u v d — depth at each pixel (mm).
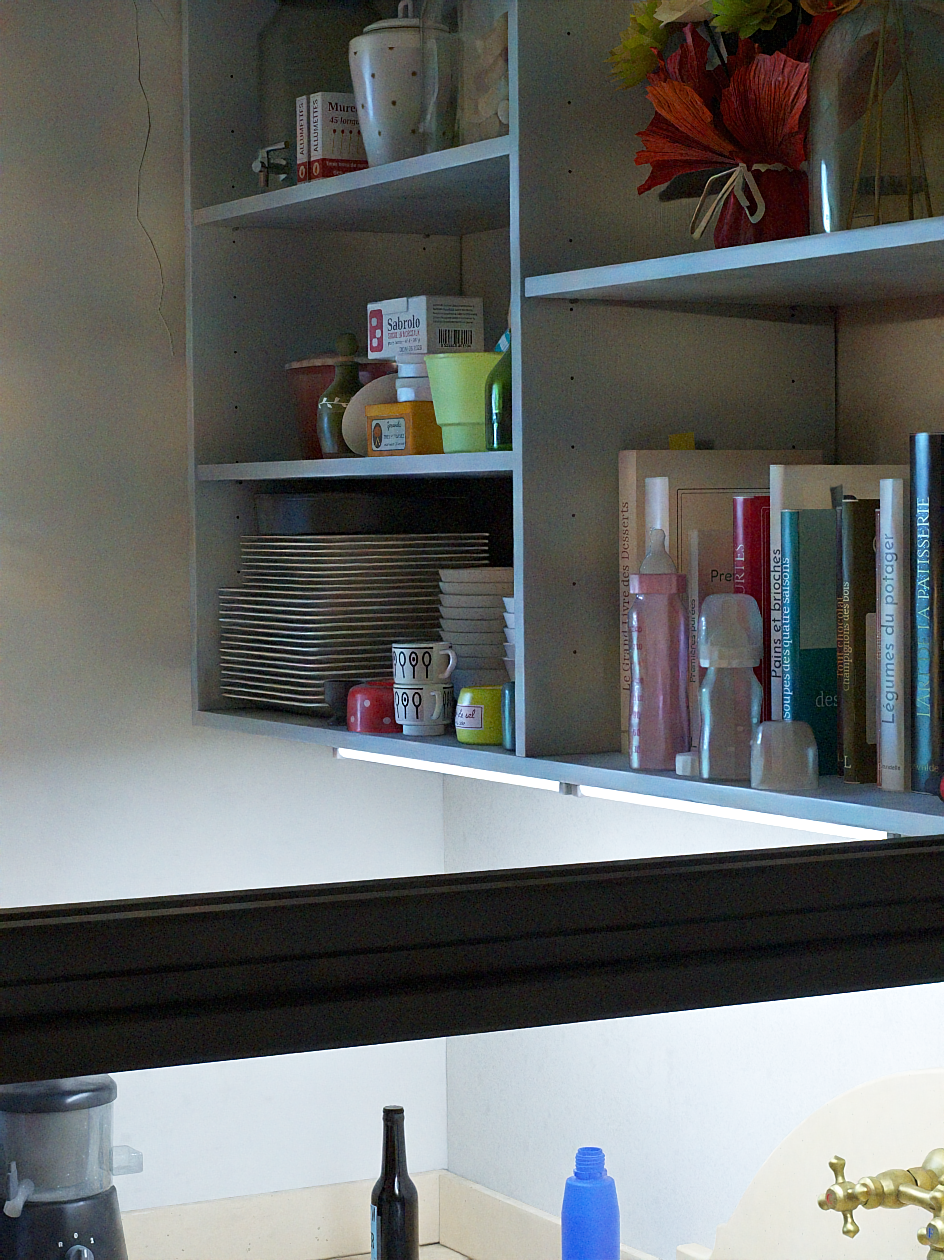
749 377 2817
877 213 2368
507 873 418
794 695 2483
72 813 3403
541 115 2697
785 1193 2939
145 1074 3457
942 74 2708
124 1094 3445
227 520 3398
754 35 2655
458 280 3533
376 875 3596
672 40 2762
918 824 2186
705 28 2780
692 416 2787
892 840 453
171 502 3449
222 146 3379
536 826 3424
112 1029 375
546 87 2698
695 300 2760
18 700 3366
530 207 2695
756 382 2821
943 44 2706
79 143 3379
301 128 3169
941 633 2304
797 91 2487
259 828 3518
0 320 3340
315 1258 3549
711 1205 3116
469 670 3096
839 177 2856
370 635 3208
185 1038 380
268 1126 3537
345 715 3137
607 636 2750
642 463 2708
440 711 2953
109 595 3416
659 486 2657
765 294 2690
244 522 3408
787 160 2484
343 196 3067
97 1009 379
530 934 405
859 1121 2824
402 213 3252
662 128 2700
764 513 2532
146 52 3415
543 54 2696
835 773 2502
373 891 407
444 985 399
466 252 3531
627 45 2638
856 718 2414
